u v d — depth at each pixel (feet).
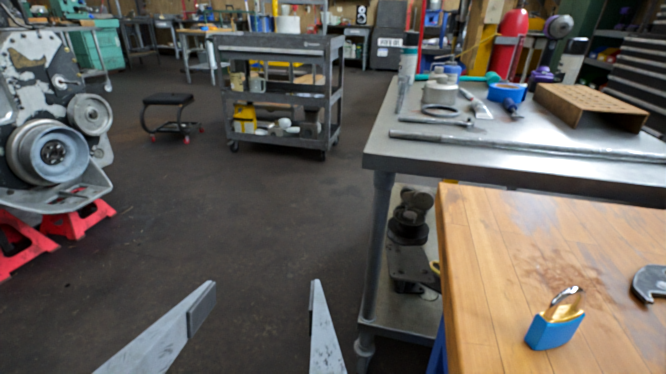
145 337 0.368
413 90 4.064
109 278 4.891
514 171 2.036
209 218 6.362
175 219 6.304
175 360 3.774
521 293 1.107
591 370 0.869
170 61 25.248
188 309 0.444
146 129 9.447
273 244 5.698
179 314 0.423
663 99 7.873
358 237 5.935
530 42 16.328
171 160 8.754
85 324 4.173
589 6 12.010
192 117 12.288
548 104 3.339
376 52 22.738
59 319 4.231
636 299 1.095
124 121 11.658
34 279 4.837
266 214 6.535
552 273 1.198
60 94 4.822
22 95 4.365
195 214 6.474
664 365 0.887
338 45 8.062
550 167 2.055
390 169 2.233
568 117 2.896
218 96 15.379
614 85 9.823
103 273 4.980
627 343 0.945
